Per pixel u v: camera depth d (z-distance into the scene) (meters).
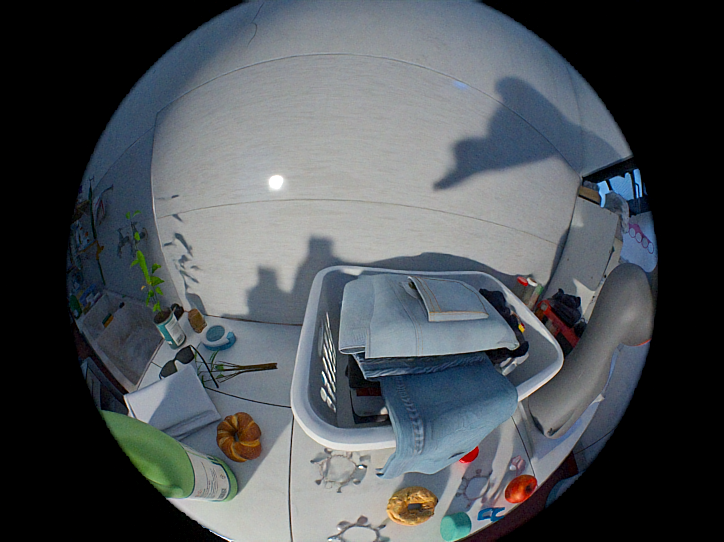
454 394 0.164
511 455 0.170
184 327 0.413
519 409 0.273
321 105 0.260
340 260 0.439
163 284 0.481
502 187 0.367
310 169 0.330
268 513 0.084
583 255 0.368
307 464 0.205
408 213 0.396
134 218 0.311
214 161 0.278
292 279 0.453
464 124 0.287
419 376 0.203
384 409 0.242
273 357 0.416
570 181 0.331
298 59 0.184
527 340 0.288
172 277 0.403
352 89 0.246
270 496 0.121
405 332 0.204
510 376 0.304
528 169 0.333
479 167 0.342
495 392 0.153
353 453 0.238
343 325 0.238
